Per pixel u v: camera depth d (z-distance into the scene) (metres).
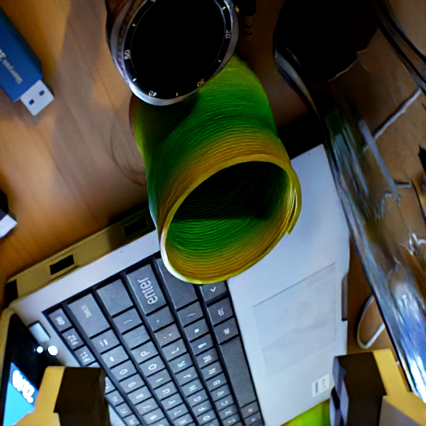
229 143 0.232
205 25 0.197
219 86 0.250
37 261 0.324
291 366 0.487
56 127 0.272
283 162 0.238
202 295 0.370
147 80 0.203
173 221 0.281
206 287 0.364
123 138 0.292
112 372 0.389
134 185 0.315
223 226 0.290
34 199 0.295
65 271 0.315
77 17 0.240
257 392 0.496
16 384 0.307
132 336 0.370
